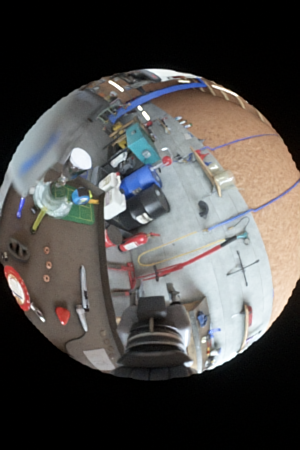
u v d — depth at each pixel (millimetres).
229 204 1425
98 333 253
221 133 1883
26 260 170
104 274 373
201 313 783
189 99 2963
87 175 1660
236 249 1238
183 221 1672
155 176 1910
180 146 2131
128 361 61
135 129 1907
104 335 262
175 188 1890
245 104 1311
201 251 1441
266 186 1262
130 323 123
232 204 1405
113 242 1371
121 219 1698
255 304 879
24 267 168
